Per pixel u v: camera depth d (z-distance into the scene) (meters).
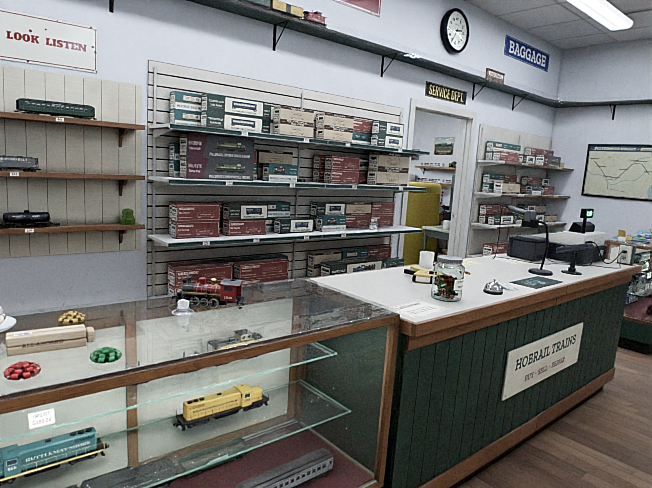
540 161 5.853
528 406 2.409
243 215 3.249
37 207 2.646
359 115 4.079
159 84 2.963
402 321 1.623
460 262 1.878
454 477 2.015
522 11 4.909
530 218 2.589
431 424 1.846
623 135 5.714
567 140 6.238
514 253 3.049
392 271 2.403
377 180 4.004
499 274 2.494
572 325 2.604
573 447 2.538
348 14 3.838
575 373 2.763
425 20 4.429
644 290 4.873
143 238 3.078
